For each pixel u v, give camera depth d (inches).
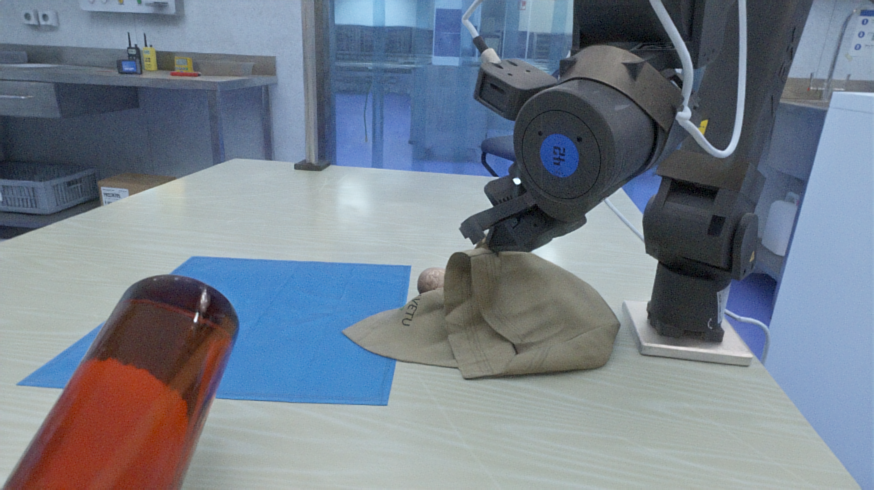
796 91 102.09
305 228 30.23
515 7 525.98
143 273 23.52
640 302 21.60
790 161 93.70
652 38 11.72
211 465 12.98
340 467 13.07
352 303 21.45
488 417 15.08
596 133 10.35
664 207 17.67
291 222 31.17
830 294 53.14
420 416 15.01
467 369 17.08
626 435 14.60
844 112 52.85
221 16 111.45
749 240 17.06
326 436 14.09
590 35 12.58
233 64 102.68
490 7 539.46
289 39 111.27
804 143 89.85
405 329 18.50
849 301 50.53
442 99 207.68
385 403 15.45
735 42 17.03
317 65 111.80
